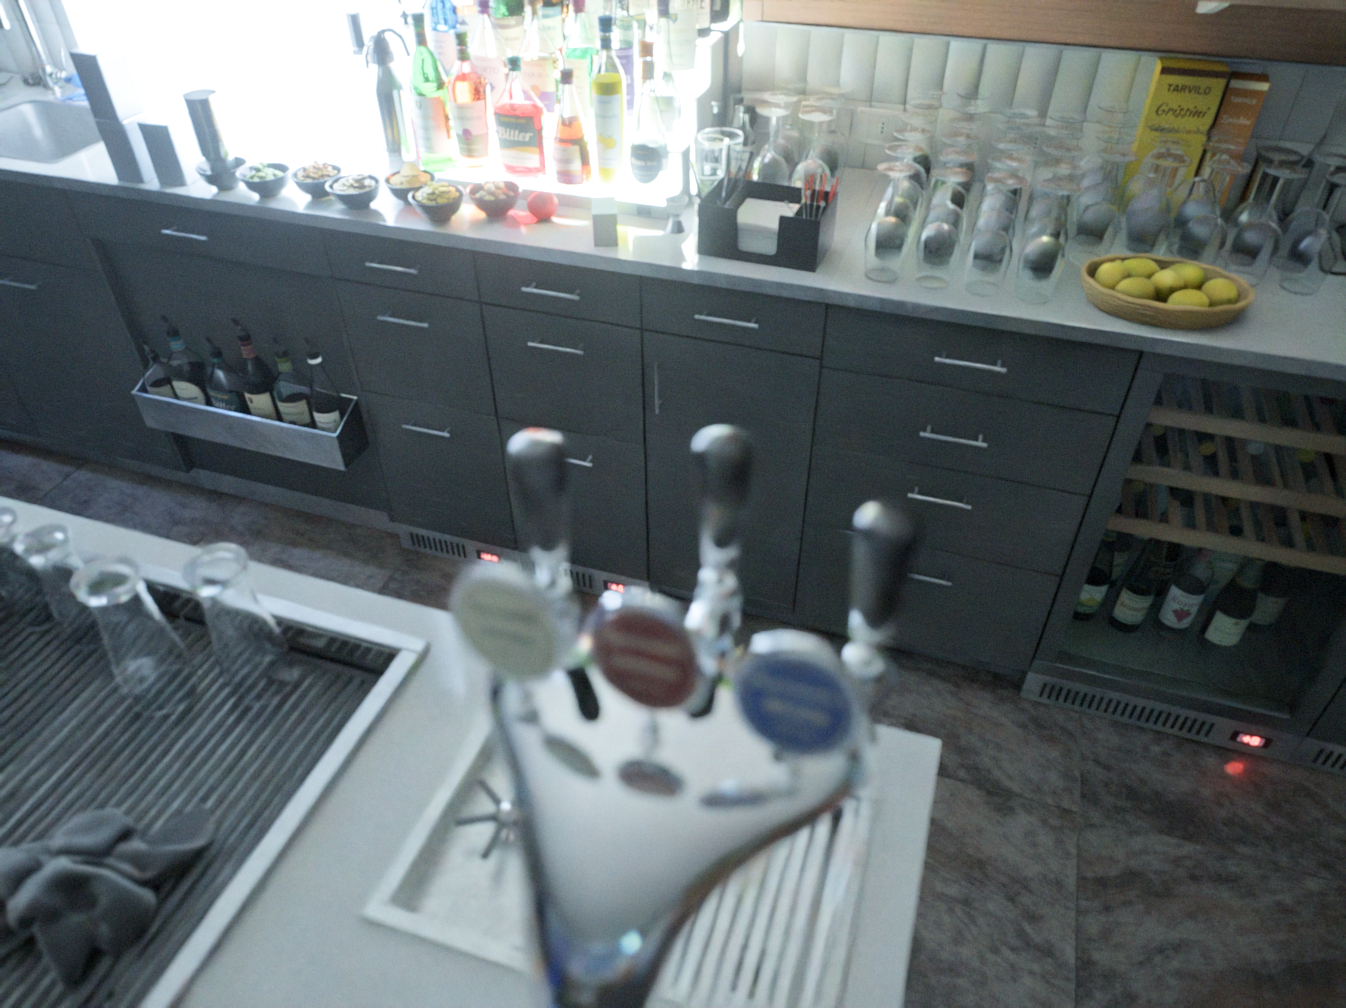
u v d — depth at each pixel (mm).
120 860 948
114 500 2908
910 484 2018
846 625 2334
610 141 1977
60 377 2755
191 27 2062
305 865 903
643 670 477
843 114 2169
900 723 2250
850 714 446
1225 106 1869
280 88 2083
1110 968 1811
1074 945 1845
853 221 2013
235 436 2519
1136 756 2174
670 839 475
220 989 816
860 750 532
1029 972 1807
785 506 2166
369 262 2126
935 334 1791
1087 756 2175
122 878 914
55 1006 853
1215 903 1907
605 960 463
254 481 2807
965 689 2325
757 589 2358
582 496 2359
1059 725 2241
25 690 1131
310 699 1115
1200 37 1862
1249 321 1676
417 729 1022
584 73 2011
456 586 486
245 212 2128
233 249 2234
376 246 2092
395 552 2719
